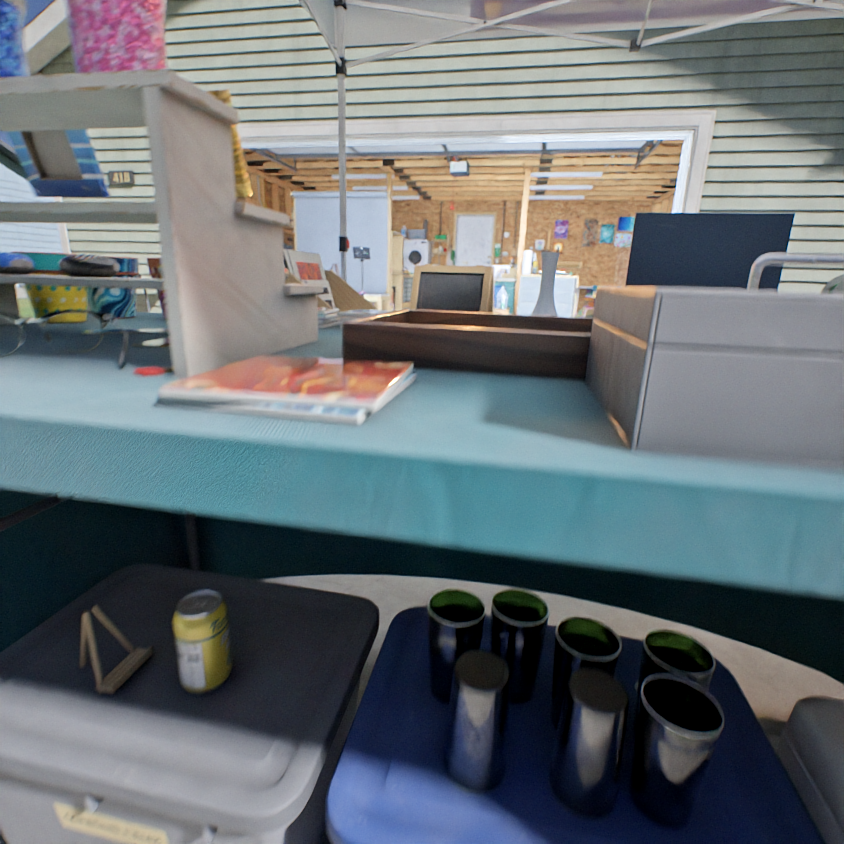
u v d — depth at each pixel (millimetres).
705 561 248
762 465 265
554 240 11832
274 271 579
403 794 530
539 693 665
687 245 753
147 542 1140
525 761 570
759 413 259
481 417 341
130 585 871
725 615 1017
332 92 4613
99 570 999
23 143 578
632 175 8880
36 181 602
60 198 5440
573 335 474
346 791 527
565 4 2227
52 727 598
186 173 417
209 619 622
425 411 352
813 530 233
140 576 898
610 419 339
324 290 1862
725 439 266
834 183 4043
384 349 522
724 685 683
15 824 651
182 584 879
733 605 1010
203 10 4634
